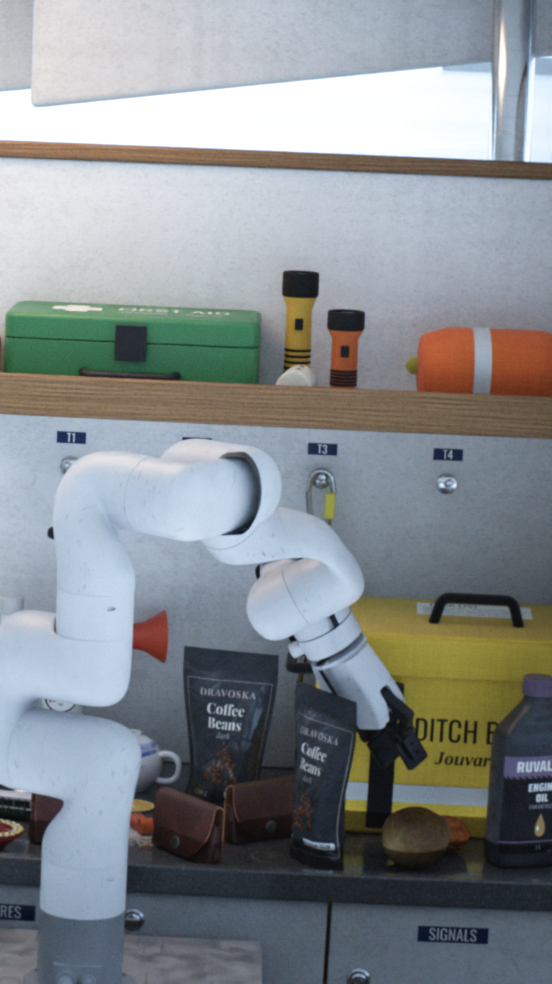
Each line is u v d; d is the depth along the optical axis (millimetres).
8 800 3547
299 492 3811
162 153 3786
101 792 3031
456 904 3286
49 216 3818
